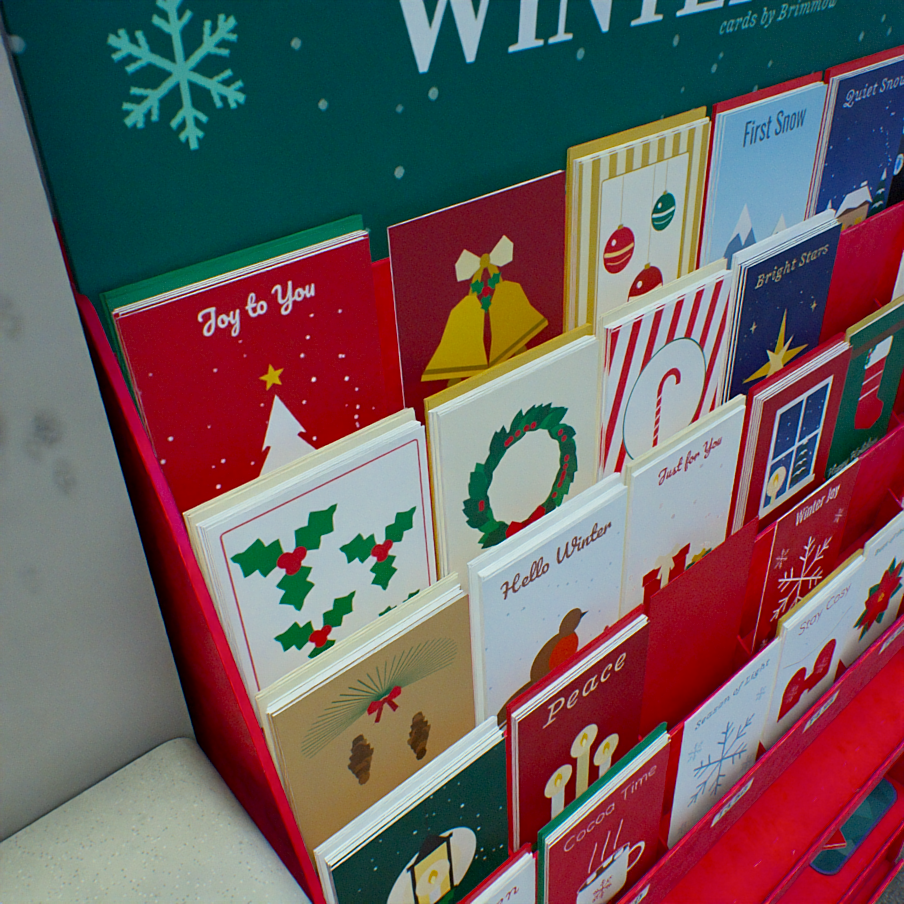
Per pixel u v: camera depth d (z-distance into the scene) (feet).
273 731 1.441
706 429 2.050
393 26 1.302
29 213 0.961
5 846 1.386
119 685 1.405
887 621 3.108
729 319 2.114
